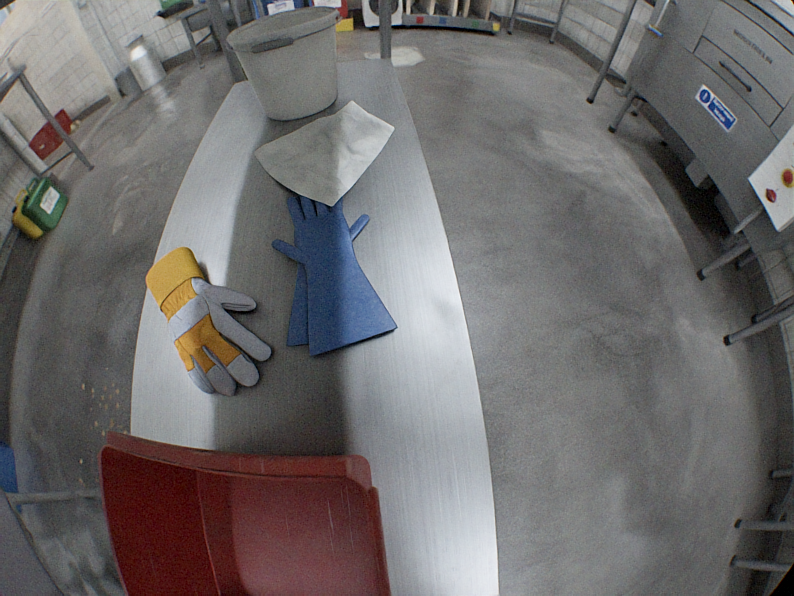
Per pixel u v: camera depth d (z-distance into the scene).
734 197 0.430
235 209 0.489
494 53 1.395
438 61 1.276
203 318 0.352
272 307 0.403
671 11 0.340
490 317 0.648
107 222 0.844
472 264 0.709
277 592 0.215
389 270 0.425
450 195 0.811
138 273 0.724
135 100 1.479
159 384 0.347
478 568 0.236
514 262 0.710
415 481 0.299
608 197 0.826
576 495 0.446
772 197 0.243
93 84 1.402
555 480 0.471
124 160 1.043
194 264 0.399
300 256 0.422
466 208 0.789
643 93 0.711
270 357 0.371
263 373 0.361
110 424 0.511
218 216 0.484
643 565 0.293
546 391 0.565
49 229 0.865
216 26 0.553
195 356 0.337
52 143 1.405
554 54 1.533
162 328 0.388
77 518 0.333
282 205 0.487
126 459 0.185
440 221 0.463
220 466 0.166
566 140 0.965
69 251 0.796
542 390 0.567
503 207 0.791
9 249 0.696
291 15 0.501
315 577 0.232
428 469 0.305
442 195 0.811
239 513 0.269
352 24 1.568
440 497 0.288
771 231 0.291
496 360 0.603
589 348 0.601
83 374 0.567
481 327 0.638
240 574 0.223
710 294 0.642
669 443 0.455
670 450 0.445
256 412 0.337
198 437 0.317
